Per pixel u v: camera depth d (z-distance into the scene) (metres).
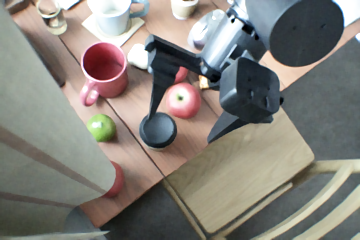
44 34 0.801
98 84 0.698
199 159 1.063
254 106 0.320
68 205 0.500
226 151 1.075
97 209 0.717
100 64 0.791
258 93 0.326
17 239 0.175
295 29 0.298
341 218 0.749
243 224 1.461
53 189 0.348
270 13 0.300
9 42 0.138
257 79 0.333
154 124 0.661
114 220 1.426
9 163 0.211
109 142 0.752
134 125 0.765
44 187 0.322
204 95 0.795
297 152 1.092
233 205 1.037
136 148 0.753
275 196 1.269
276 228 0.866
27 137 0.192
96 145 0.365
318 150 1.565
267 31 0.301
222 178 1.054
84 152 0.309
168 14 0.838
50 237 0.235
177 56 0.401
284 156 1.085
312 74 1.655
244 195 1.046
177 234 1.431
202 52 0.401
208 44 0.394
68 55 0.793
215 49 0.384
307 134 1.580
